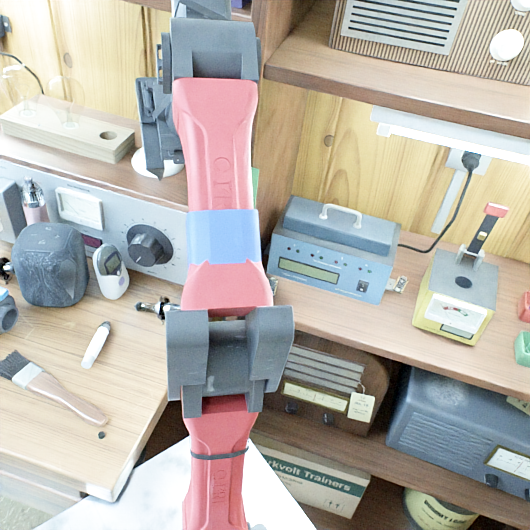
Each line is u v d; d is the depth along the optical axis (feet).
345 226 2.945
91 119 3.049
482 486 3.636
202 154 1.303
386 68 2.134
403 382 3.758
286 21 2.210
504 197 3.362
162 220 2.797
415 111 1.993
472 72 2.141
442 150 3.290
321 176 3.661
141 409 2.508
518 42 2.022
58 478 2.314
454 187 3.371
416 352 2.856
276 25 2.075
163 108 1.825
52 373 2.603
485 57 2.096
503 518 3.504
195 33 1.362
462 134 2.025
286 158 3.134
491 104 1.979
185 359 1.242
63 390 2.494
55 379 2.538
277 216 3.423
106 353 2.719
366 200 3.673
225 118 1.328
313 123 3.431
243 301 1.234
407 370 3.747
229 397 1.512
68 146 2.928
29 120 2.966
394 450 3.754
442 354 2.866
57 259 2.627
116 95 3.756
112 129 2.996
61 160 2.879
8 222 2.988
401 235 3.596
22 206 3.063
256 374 1.359
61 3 3.458
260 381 1.413
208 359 1.374
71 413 2.459
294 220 2.960
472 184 3.369
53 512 2.882
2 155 2.868
